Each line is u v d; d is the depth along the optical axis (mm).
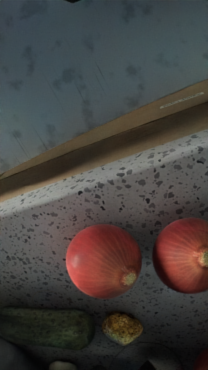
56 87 348
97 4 296
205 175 268
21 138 385
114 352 435
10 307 375
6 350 410
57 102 357
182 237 241
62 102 356
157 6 291
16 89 352
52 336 341
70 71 337
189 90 510
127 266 243
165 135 377
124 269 241
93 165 392
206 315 369
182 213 291
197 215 290
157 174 272
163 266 247
